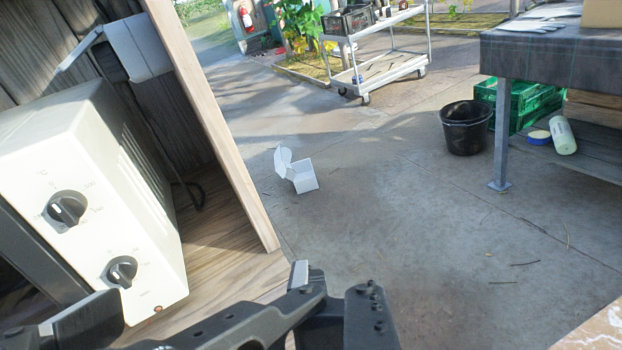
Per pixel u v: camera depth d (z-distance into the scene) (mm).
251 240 517
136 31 394
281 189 2258
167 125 733
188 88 345
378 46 4483
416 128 2424
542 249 1357
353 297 97
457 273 1372
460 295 1291
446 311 1253
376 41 4723
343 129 2742
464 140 1926
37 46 593
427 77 3141
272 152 2758
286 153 2276
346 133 2667
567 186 1591
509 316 1180
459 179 1841
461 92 2694
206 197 664
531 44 1203
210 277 475
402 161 2132
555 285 1226
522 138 1584
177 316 433
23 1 563
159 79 691
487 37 1344
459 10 4825
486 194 1691
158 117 719
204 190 690
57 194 316
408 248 1546
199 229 580
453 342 1158
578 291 1188
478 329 1172
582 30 1113
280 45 6481
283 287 423
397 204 1813
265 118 3453
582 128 1524
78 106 400
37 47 593
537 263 1314
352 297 97
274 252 480
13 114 489
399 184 1949
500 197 1649
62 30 598
